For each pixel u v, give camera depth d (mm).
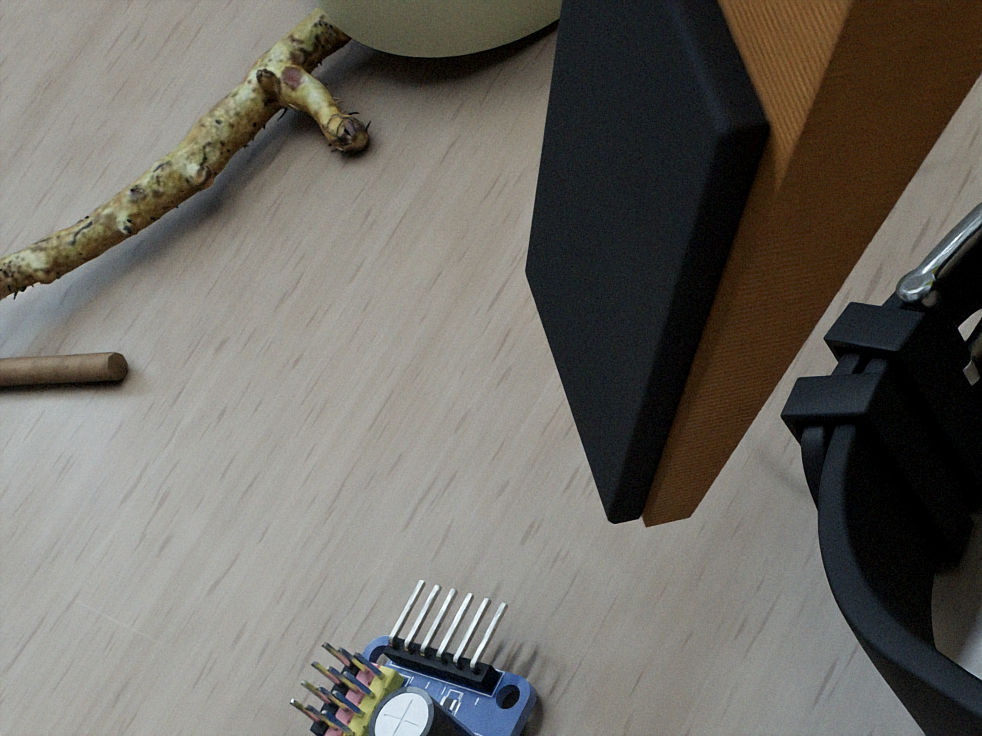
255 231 247
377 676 183
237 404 229
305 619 202
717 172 59
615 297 75
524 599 187
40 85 300
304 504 212
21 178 287
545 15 235
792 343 70
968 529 162
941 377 154
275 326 233
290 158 253
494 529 195
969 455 160
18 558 234
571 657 180
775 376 73
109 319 253
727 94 58
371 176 241
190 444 229
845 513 141
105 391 244
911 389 154
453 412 208
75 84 294
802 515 176
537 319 210
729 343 69
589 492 191
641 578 181
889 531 151
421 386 213
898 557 152
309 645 199
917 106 56
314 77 249
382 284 227
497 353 210
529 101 233
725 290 66
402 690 167
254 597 208
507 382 206
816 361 185
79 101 291
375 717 167
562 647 181
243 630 206
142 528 225
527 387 204
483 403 206
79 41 302
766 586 173
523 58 238
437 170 234
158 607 215
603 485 85
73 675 216
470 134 235
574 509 191
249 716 198
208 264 248
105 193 272
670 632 176
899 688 129
